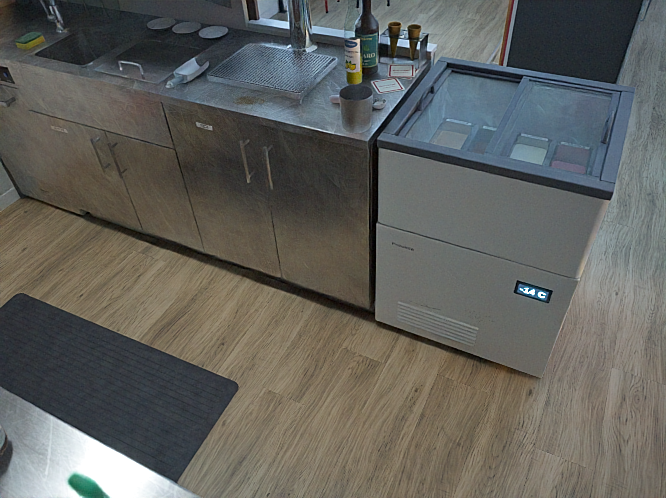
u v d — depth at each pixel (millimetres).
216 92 1872
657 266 2392
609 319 2201
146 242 2684
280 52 2014
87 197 2611
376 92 1813
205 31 2237
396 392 2014
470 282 1816
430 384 2031
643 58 3794
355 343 2182
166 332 2273
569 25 2850
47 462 940
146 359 2171
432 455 1835
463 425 1906
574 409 1927
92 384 2100
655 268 2385
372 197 1797
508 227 1600
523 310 1787
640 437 1840
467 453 1833
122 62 1992
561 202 1467
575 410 1924
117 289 2465
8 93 2387
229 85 1904
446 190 1617
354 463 1829
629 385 1983
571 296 1658
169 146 2072
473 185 1562
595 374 2023
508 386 2007
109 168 2360
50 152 2500
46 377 2132
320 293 2360
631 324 2177
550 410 1929
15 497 899
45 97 2238
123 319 2336
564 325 2191
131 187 2377
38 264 2611
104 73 2026
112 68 2033
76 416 2001
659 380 1991
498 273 1734
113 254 2634
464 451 1839
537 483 1750
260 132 1804
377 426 1921
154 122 2021
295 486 1784
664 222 2591
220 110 1802
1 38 2328
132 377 2111
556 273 1630
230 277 2482
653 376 2004
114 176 2383
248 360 2151
